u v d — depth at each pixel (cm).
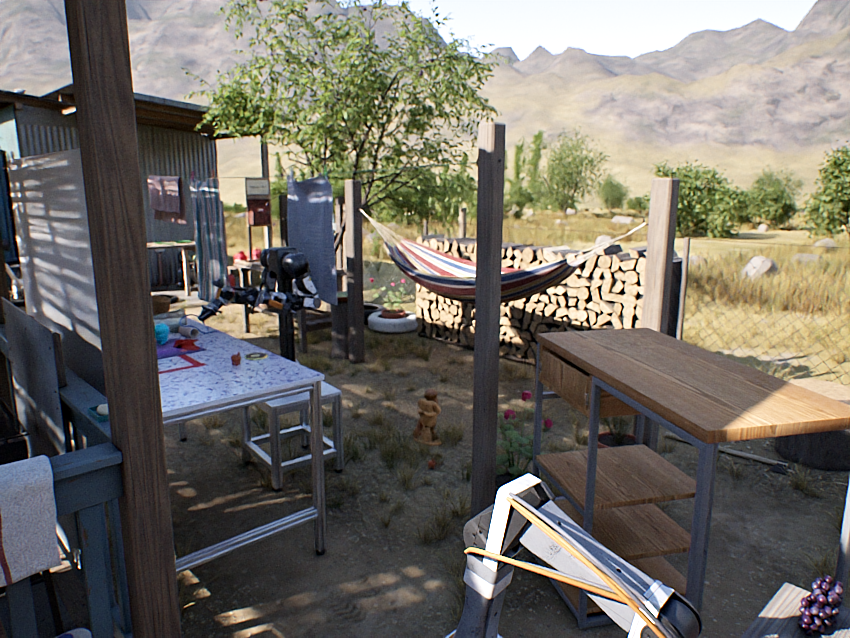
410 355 581.5
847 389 357.5
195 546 273.9
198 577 252.3
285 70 598.6
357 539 279.7
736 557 267.0
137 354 149.2
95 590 155.0
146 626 161.3
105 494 152.4
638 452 258.9
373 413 433.8
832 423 158.9
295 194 342.5
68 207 222.8
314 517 262.0
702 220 2123.9
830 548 273.8
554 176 3860.1
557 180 3885.8
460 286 411.6
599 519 248.5
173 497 316.7
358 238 532.5
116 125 138.4
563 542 71.9
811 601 119.3
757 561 264.2
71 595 240.4
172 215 477.8
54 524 141.5
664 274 331.5
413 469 348.6
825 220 1780.3
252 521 294.3
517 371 532.6
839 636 116.5
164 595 163.4
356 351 549.9
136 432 151.9
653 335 246.3
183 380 245.0
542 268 373.4
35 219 271.9
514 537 82.7
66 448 216.8
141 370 150.4
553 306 517.9
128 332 147.0
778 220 2993.8
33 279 295.3
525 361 552.5
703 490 153.7
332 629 223.0
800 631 117.7
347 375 518.0
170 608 165.2
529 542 82.2
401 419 422.9
